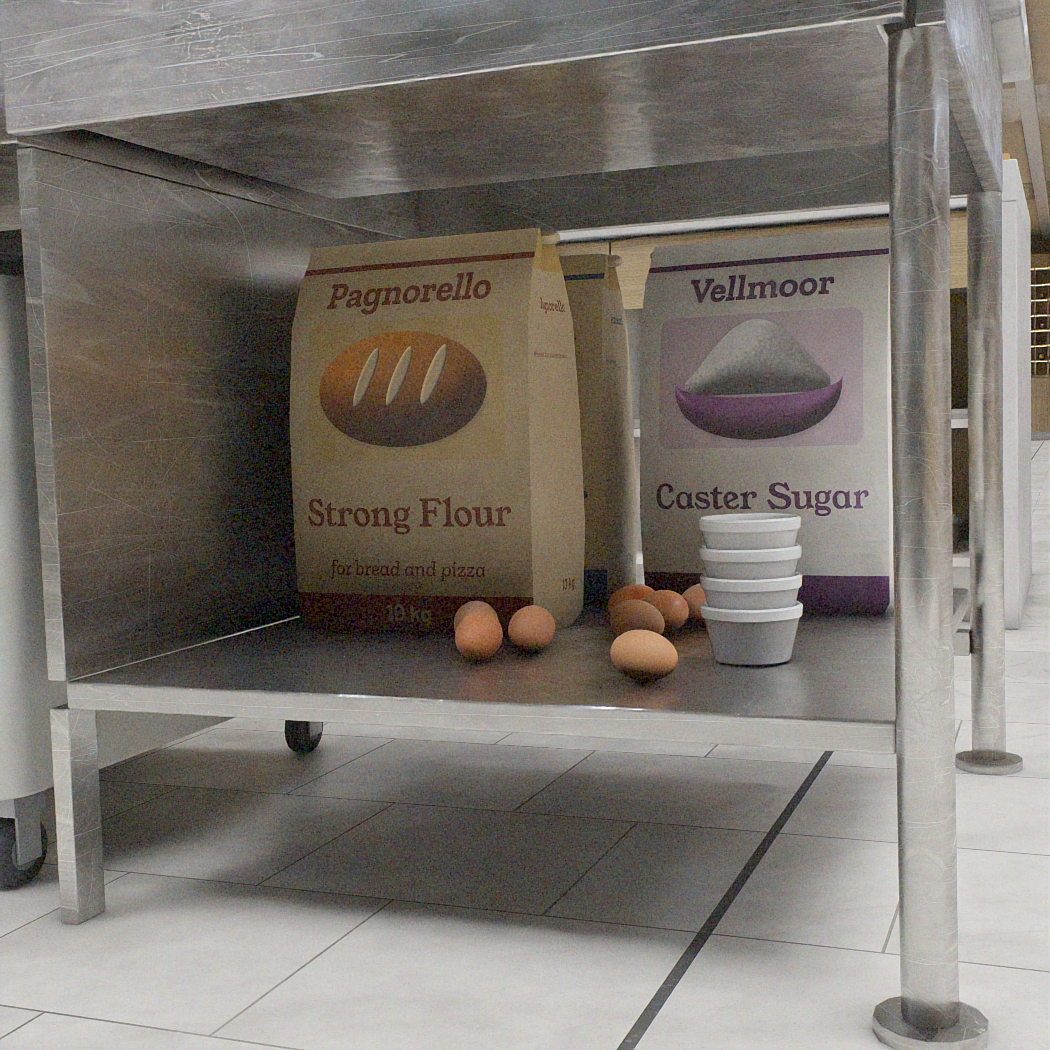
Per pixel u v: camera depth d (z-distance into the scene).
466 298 1.424
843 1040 0.988
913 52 0.928
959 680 2.264
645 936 1.194
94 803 1.289
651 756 1.822
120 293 1.327
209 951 1.194
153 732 1.536
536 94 1.153
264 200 1.564
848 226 2.838
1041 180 12.233
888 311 1.478
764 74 1.111
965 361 3.180
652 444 1.589
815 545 1.512
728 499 1.547
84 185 1.280
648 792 1.649
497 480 1.407
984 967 1.109
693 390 1.560
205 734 2.043
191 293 1.434
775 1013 1.035
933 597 0.953
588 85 1.128
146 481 1.362
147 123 1.217
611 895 1.299
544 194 1.871
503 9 1.009
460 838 1.491
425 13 1.031
